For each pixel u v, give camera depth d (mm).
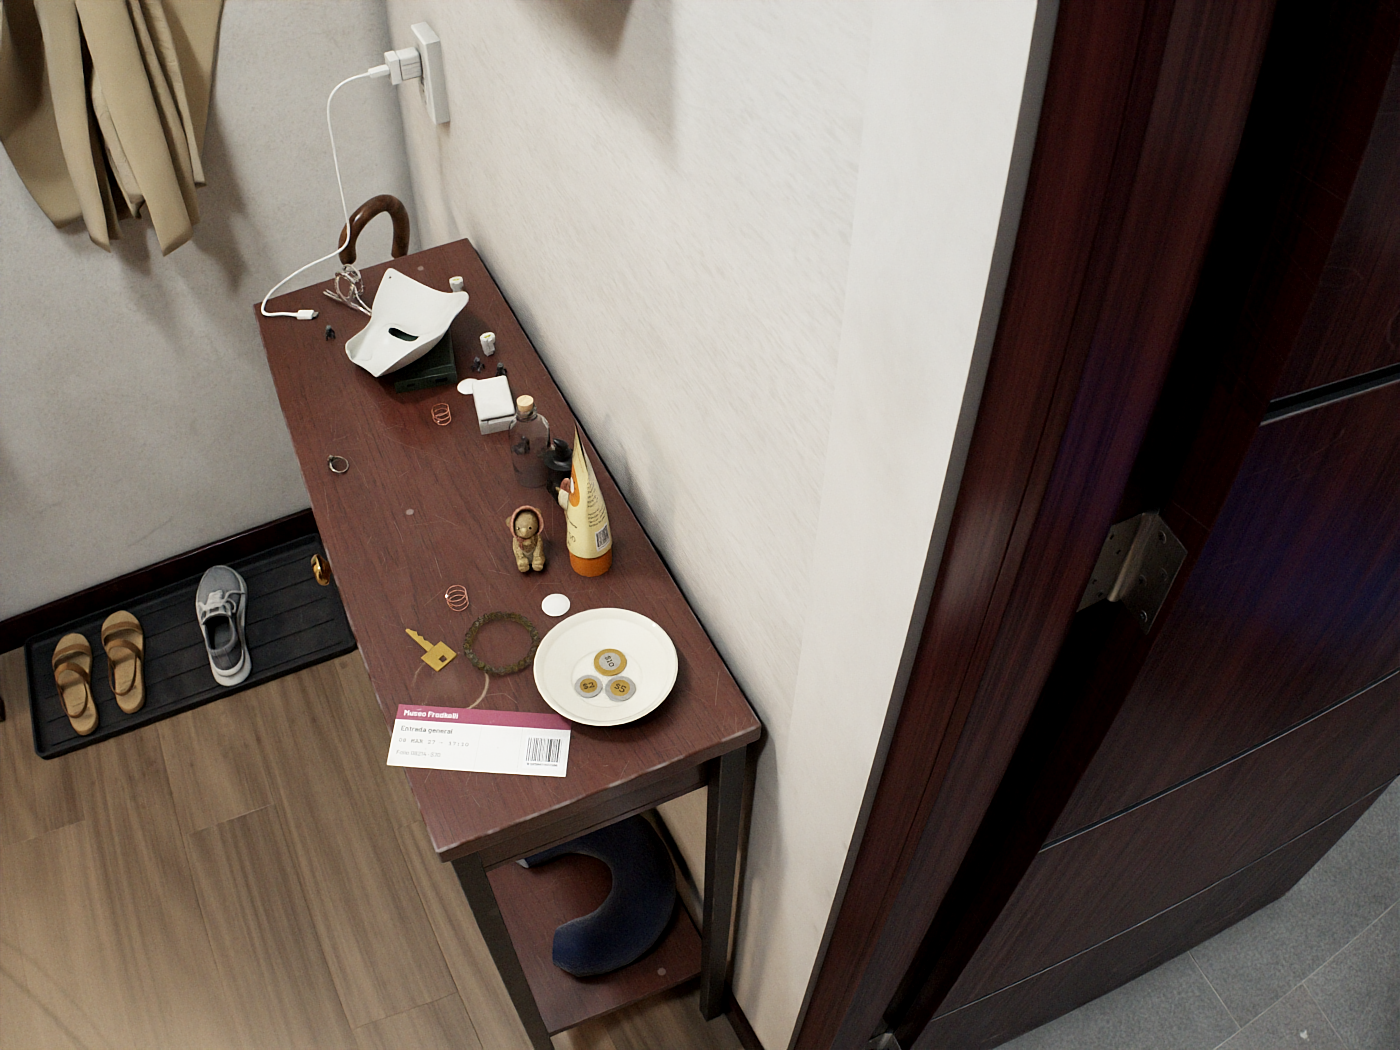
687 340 846
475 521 1104
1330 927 1637
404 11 1410
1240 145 415
